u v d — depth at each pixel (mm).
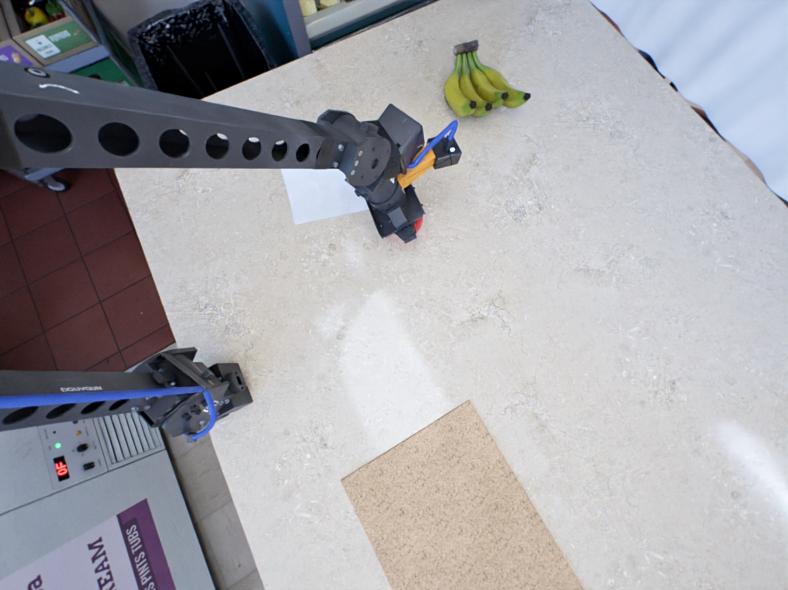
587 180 614
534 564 453
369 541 462
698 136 637
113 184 1618
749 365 523
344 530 469
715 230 585
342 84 680
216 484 1271
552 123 649
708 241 579
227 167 201
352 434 503
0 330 1430
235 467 492
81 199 1596
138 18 1490
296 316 552
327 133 270
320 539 467
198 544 1152
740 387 515
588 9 727
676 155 626
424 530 465
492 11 729
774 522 466
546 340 537
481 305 554
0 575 665
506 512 469
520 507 471
